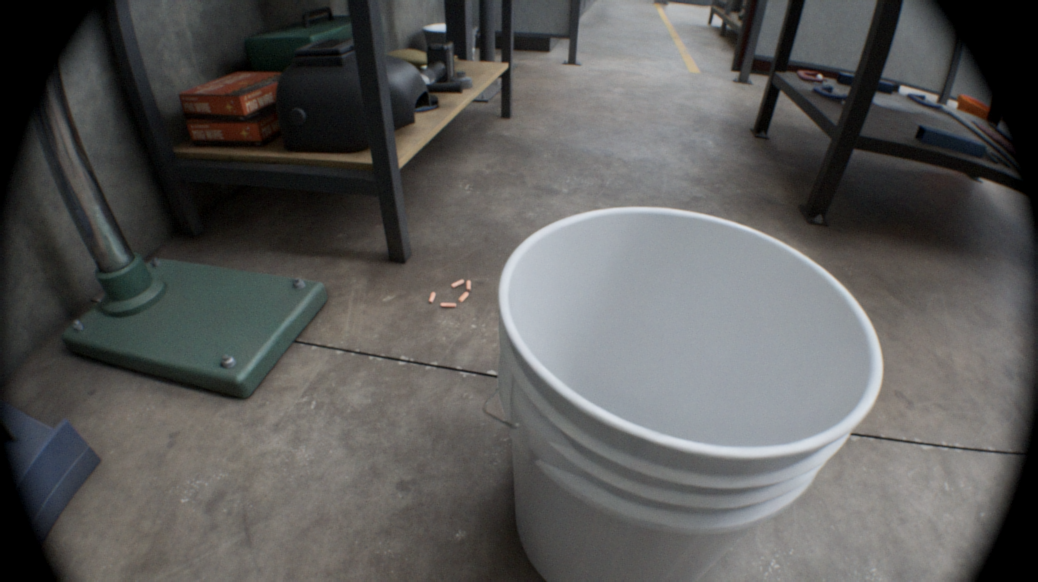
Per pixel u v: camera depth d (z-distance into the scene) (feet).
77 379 2.447
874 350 1.041
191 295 2.823
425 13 7.883
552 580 1.680
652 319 1.829
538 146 5.365
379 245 3.615
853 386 1.071
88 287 2.997
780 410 1.485
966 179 5.463
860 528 1.891
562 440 1.056
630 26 14.519
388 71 2.993
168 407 2.334
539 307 1.589
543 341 1.722
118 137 3.022
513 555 1.830
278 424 2.288
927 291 3.329
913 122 4.149
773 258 1.435
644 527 1.038
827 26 7.604
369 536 1.870
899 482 2.061
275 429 2.264
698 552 1.216
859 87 3.355
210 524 1.862
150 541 1.774
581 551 1.356
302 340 2.766
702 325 1.743
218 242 3.631
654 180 4.693
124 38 2.653
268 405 2.378
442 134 5.631
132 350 2.428
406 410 2.382
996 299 3.289
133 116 3.107
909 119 4.226
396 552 1.824
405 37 7.325
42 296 2.635
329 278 3.263
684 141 5.668
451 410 2.388
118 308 2.618
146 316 2.656
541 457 1.131
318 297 2.921
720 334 1.705
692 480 0.901
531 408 1.102
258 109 3.253
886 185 4.967
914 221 4.281
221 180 3.266
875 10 3.055
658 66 9.345
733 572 1.771
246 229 3.793
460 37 6.565
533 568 1.791
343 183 3.079
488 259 3.492
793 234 3.923
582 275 1.660
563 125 5.992
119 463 2.050
